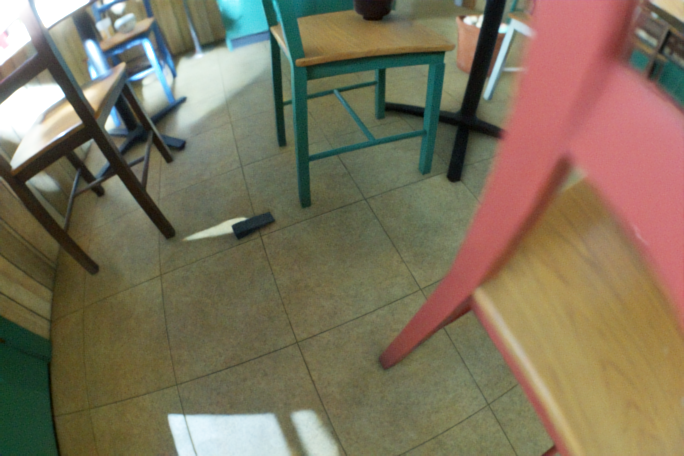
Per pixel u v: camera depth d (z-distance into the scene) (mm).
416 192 916
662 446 138
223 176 965
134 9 1328
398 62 604
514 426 532
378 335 668
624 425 162
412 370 621
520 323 227
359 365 629
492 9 678
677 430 142
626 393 179
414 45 559
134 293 711
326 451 520
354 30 616
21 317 493
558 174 124
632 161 71
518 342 218
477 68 866
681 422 145
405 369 623
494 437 523
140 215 873
